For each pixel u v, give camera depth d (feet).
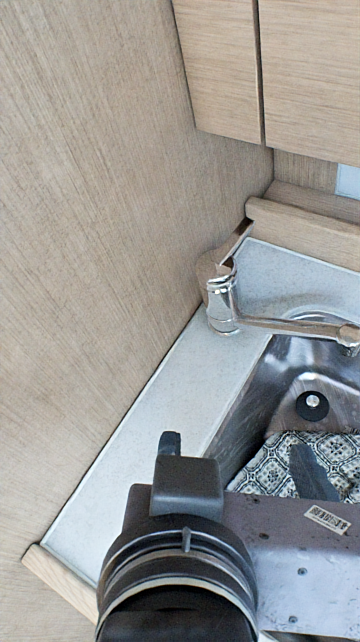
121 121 1.355
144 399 2.068
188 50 1.436
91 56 1.180
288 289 2.231
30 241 1.232
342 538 0.728
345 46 1.178
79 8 1.101
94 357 1.682
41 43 1.050
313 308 2.181
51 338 1.445
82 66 1.168
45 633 2.179
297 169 2.341
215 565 0.618
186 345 2.173
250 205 2.258
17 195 1.144
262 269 2.321
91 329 1.604
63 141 1.203
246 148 2.088
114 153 1.379
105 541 1.788
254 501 0.792
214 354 2.121
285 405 2.511
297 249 2.317
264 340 2.114
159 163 1.583
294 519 0.760
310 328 1.648
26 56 1.031
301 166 2.312
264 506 0.784
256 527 0.730
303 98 1.354
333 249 2.175
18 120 1.072
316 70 1.267
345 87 1.261
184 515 0.673
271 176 2.449
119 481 1.898
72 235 1.357
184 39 1.413
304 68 1.281
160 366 2.131
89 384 1.719
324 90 1.300
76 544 1.802
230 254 1.852
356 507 0.810
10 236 1.172
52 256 1.320
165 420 1.998
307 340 2.350
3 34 0.971
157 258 1.796
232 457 2.199
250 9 1.234
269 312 2.184
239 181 2.151
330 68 1.242
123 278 1.653
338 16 1.132
